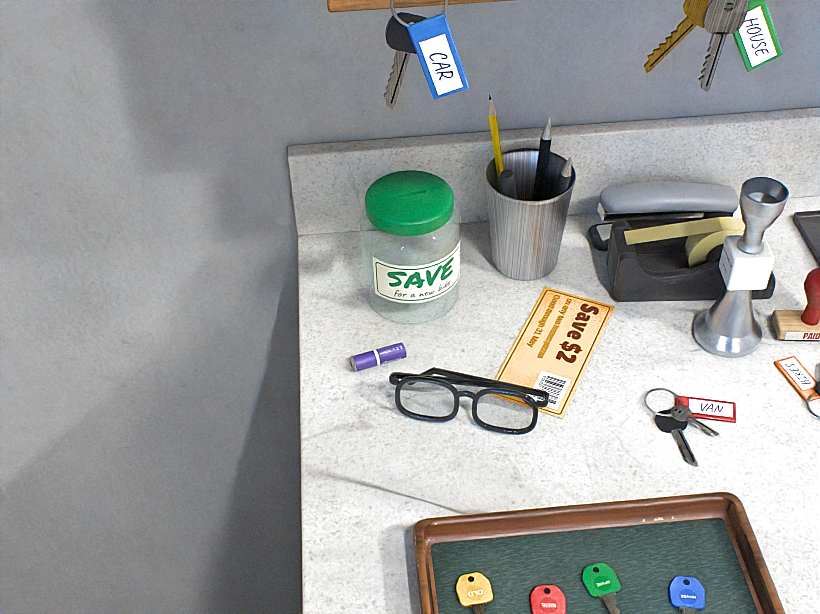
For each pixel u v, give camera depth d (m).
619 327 0.940
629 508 0.766
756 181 0.828
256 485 1.361
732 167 1.036
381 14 0.908
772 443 0.837
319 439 0.853
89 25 0.891
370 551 0.773
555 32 0.936
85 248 1.060
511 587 0.738
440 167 1.003
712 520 0.775
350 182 1.006
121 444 1.279
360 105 0.971
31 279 1.083
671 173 1.034
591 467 0.825
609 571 0.742
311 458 0.839
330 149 0.985
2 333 1.132
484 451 0.839
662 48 0.585
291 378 1.224
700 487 0.808
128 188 1.013
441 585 0.740
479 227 1.050
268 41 0.917
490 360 0.914
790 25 0.953
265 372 1.213
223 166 1.005
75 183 1.004
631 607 0.724
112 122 0.960
